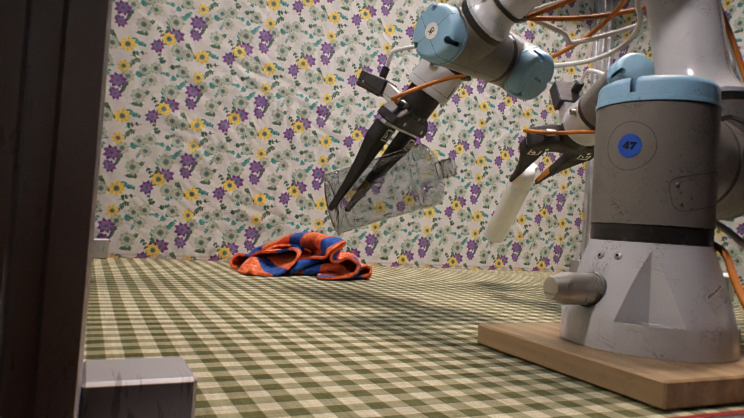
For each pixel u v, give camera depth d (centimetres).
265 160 128.1
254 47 127.2
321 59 133.6
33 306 21.1
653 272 43.5
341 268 102.4
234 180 125.3
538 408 34.2
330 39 134.6
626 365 38.9
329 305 69.7
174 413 22.5
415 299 80.8
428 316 66.3
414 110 80.2
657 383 35.8
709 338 41.6
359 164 80.6
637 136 44.8
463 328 59.9
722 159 46.0
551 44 162.0
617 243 45.3
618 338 42.9
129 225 116.6
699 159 43.9
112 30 115.3
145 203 117.8
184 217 121.0
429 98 79.8
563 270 163.7
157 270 96.4
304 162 131.9
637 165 44.7
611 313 43.5
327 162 134.2
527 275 141.2
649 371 37.6
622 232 45.1
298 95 131.3
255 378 36.5
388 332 54.9
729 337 42.3
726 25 60.7
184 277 88.8
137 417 21.9
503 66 69.2
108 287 72.7
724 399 37.5
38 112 21.2
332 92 134.8
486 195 152.8
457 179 149.0
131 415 21.8
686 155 43.7
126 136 116.4
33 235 21.1
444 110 147.4
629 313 43.3
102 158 114.6
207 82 123.0
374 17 139.3
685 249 43.4
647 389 36.3
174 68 120.2
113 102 115.4
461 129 149.6
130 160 116.7
